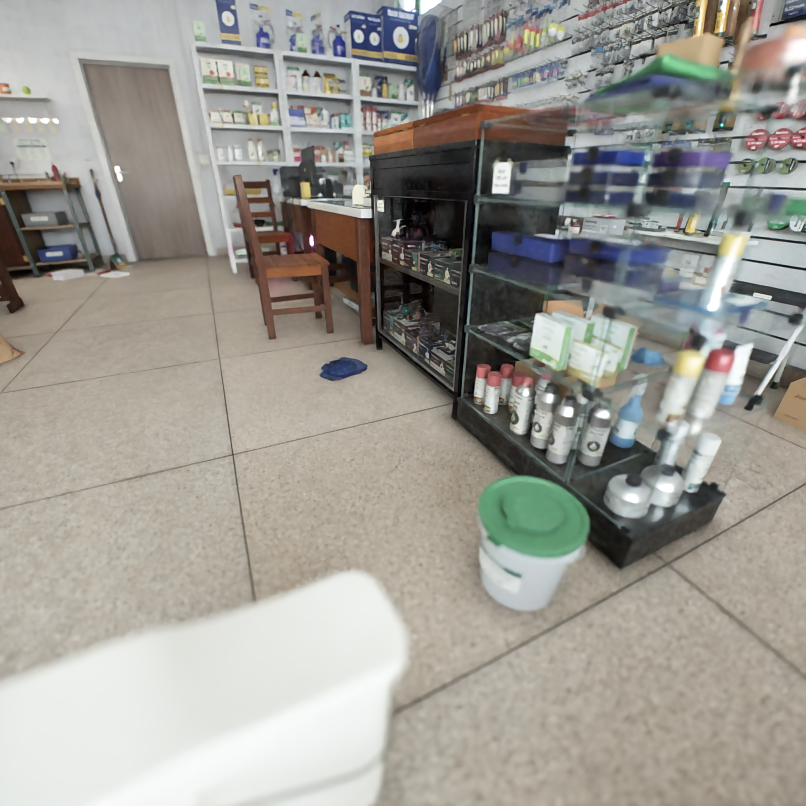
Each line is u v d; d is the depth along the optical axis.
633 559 1.004
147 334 2.579
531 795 0.629
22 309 3.113
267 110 4.927
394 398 1.824
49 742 0.305
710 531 1.128
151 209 4.961
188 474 1.338
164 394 1.844
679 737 0.696
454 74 3.658
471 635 0.865
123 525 1.133
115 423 1.617
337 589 0.491
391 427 1.608
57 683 0.346
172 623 0.880
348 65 4.093
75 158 4.362
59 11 3.804
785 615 0.899
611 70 2.357
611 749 0.683
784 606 0.919
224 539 1.094
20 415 1.667
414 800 0.624
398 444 1.503
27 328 2.692
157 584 0.966
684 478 1.100
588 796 0.627
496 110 1.163
